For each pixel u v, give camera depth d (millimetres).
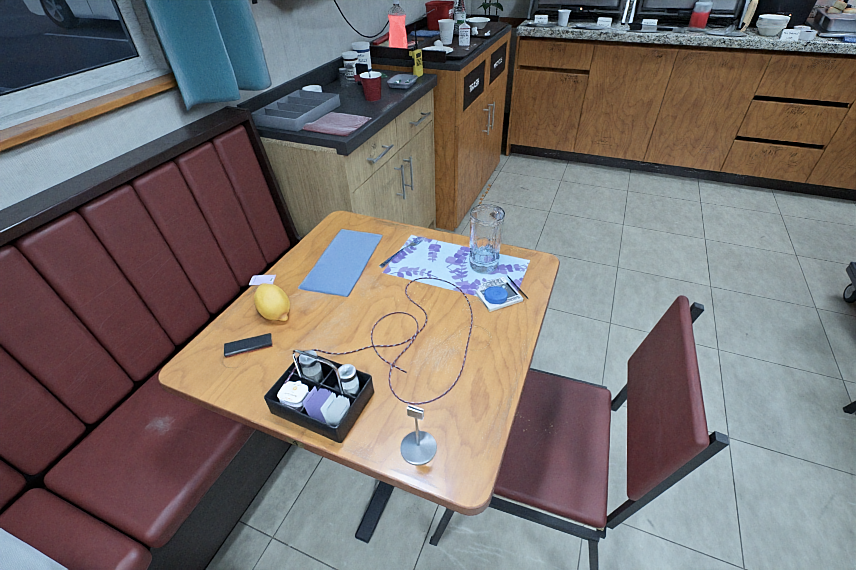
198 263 1421
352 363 953
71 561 936
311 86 1859
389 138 1821
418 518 1411
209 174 1411
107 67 1225
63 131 1091
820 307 2094
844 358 1858
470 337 1002
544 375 1274
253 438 1302
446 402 871
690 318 907
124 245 1197
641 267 2361
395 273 1186
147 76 1290
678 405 793
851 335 1955
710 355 1889
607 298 2181
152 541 984
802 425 1626
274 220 1709
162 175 1267
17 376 1017
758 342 1938
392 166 1909
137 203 1214
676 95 2784
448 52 2160
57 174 1101
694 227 2640
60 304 1078
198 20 1217
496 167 3326
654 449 825
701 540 1341
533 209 2846
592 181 3117
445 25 2285
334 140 1497
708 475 1493
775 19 2419
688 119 2841
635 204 2861
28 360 1035
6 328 985
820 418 1646
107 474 1082
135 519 999
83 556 943
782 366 1834
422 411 715
